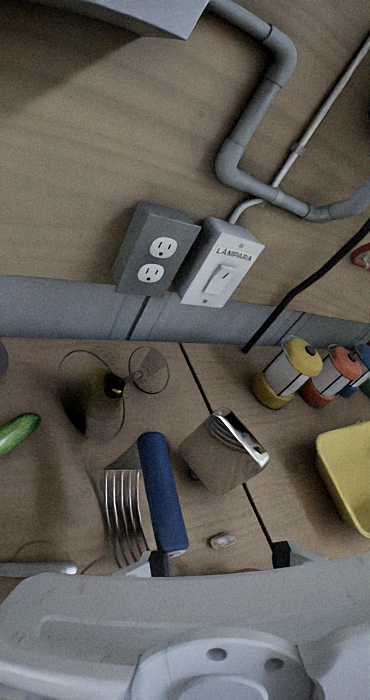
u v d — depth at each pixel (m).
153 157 0.325
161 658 0.078
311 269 0.583
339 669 0.065
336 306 0.726
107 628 0.104
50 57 0.207
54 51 0.204
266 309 0.760
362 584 0.108
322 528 0.481
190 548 0.376
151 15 0.139
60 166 0.297
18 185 0.294
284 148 0.363
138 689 0.077
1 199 0.298
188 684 0.075
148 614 0.110
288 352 0.559
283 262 0.541
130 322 0.633
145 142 0.308
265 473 0.510
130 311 0.609
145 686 0.077
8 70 0.202
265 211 0.439
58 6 0.157
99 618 0.108
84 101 0.252
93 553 0.324
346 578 0.115
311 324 0.897
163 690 0.077
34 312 0.524
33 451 0.371
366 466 0.634
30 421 0.367
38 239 0.354
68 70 0.223
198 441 0.407
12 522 0.306
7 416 0.384
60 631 0.100
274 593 0.116
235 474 0.382
